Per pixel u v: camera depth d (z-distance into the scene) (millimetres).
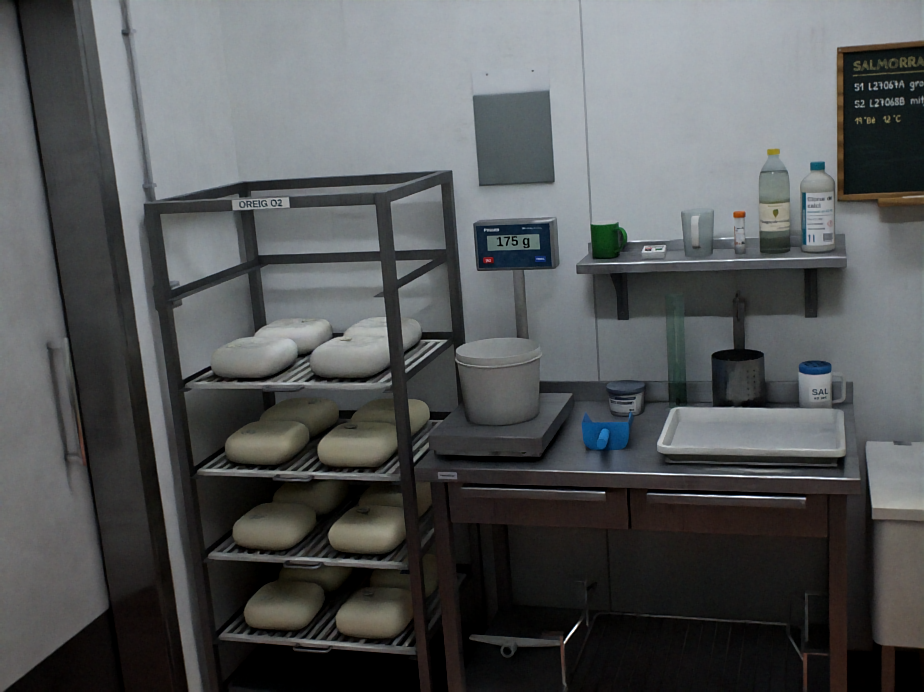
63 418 3030
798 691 3015
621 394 3227
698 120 3168
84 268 2976
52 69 2867
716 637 3329
